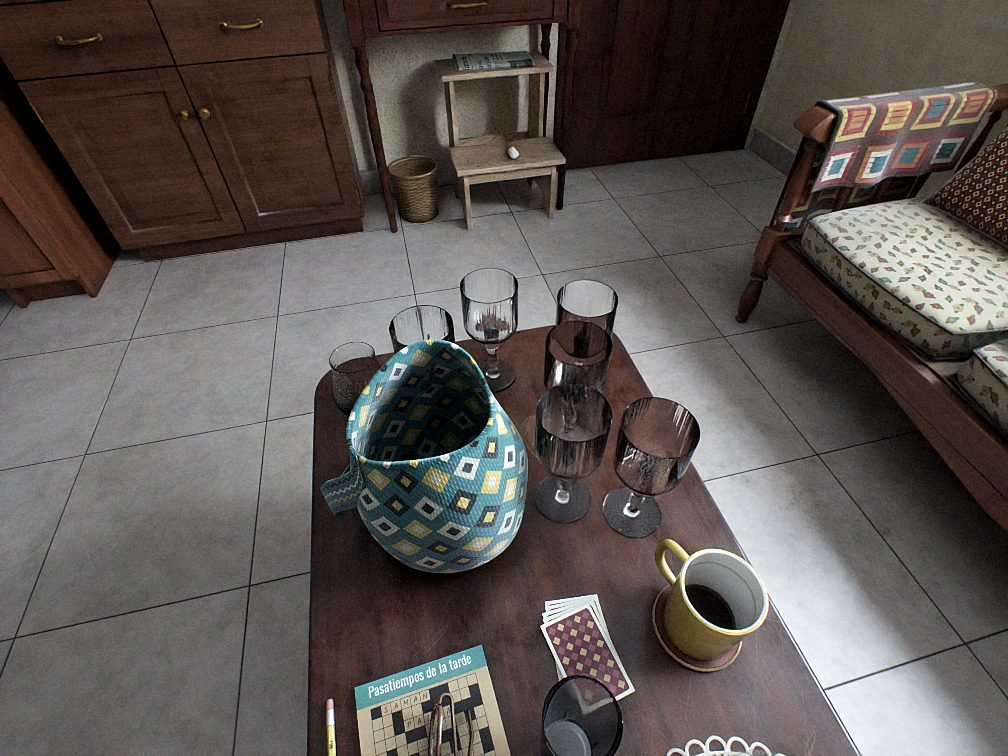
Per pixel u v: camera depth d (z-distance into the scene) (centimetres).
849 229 120.6
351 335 156.7
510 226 199.2
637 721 49.8
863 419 131.6
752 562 106.2
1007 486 89.6
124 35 135.8
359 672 53.1
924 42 159.1
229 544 110.5
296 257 186.6
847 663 92.8
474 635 55.5
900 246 114.9
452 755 47.6
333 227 194.0
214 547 110.0
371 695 51.1
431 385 59.6
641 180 224.5
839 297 119.3
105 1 130.0
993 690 89.3
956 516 112.5
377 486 46.2
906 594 101.1
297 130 162.8
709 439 128.0
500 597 58.2
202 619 99.7
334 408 77.9
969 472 96.2
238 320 162.4
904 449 125.0
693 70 212.4
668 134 230.2
